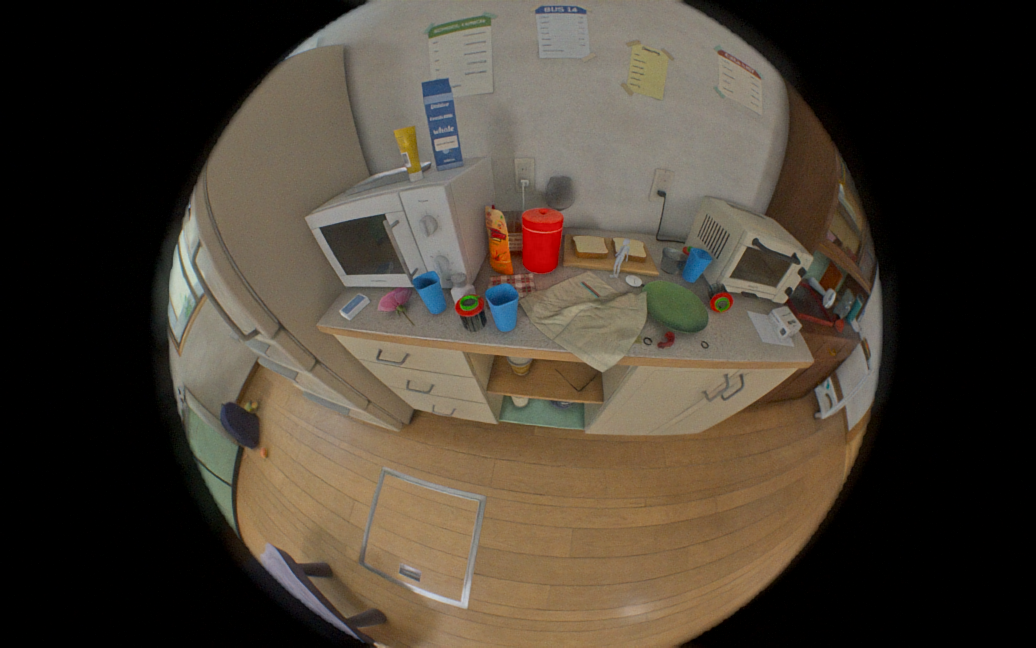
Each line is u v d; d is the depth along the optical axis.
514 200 0.815
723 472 0.877
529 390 0.827
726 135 0.453
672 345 0.463
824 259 0.563
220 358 0.949
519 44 0.383
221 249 0.223
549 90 0.501
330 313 0.593
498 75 0.472
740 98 0.314
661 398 0.649
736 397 0.611
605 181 0.708
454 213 0.453
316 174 0.480
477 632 0.428
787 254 0.389
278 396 1.269
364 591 0.487
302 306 0.537
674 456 1.004
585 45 0.361
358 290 0.661
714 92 0.351
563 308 0.547
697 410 0.715
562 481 0.991
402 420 1.122
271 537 0.452
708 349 0.447
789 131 0.274
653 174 0.650
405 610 0.467
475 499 0.942
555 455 1.082
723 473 0.874
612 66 0.402
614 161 0.647
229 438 0.729
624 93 0.465
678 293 0.559
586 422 1.039
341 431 1.148
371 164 0.715
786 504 0.551
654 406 0.705
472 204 0.545
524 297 0.566
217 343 0.919
